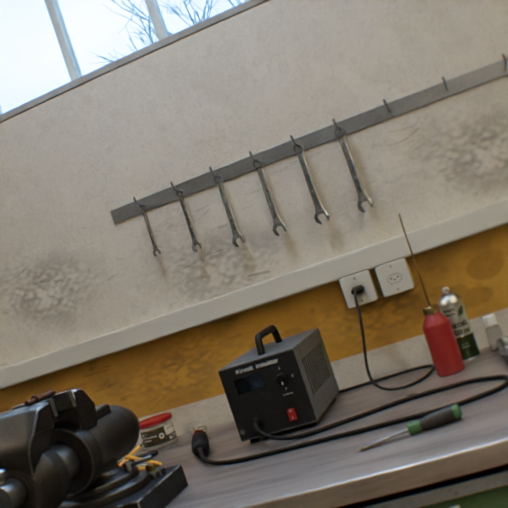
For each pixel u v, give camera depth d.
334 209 2.262
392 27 2.169
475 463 1.298
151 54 2.411
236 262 2.370
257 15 2.294
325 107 2.249
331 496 1.385
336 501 1.382
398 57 2.170
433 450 1.371
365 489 1.364
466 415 1.520
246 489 1.556
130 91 2.442
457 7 2.105
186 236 2.416
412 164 2.180
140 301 2.481
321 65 2.243
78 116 2.506
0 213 2.625
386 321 2.235
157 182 2.434
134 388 2.509
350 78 2.219
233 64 2.329
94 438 1.594
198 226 2.401
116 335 2.472
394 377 2.185
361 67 2.206
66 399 1.561
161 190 2.432
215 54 2.344
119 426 1.712
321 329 2.299
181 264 2.427
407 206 2.193
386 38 2.177
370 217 2.230
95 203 2.508
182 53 2.378
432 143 2.157
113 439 1.666
